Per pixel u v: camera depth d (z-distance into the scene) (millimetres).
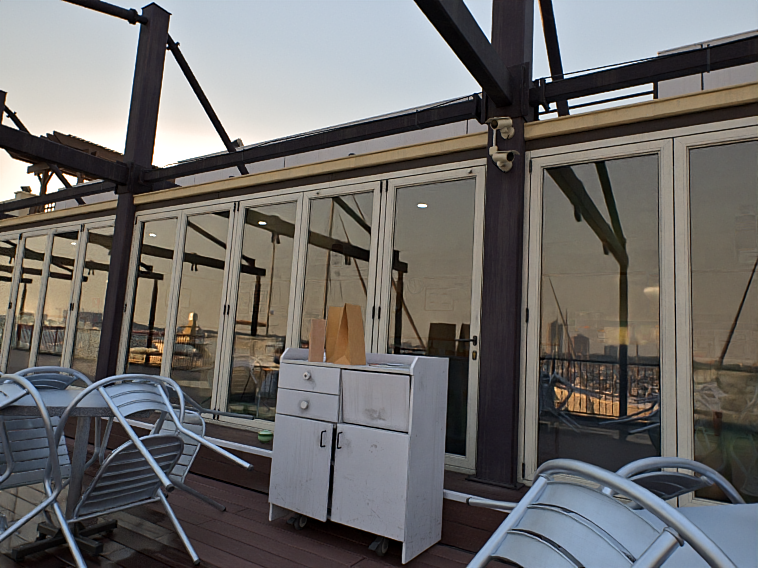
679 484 1391
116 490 2325
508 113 3387
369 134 4106
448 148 3678
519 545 896
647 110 2993
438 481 2804
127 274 5693
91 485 2171
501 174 3367
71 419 5023
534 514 947
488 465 3148
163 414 2678
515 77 3396
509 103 3365
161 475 1956
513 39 3455
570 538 832
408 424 2585
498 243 3312
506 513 2675
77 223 6453
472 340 3362
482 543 2720
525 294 3268
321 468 2743
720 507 1287
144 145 5894
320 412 2841
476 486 3030
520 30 3437
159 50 6079
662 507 750
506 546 925
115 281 5638
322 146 4414
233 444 3794
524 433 3166
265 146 4754
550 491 977
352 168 4150
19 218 7284
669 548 720
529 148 3388
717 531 1100
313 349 2959
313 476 2770
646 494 776
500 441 3129
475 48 2825
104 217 6127
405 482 2506
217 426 4514
